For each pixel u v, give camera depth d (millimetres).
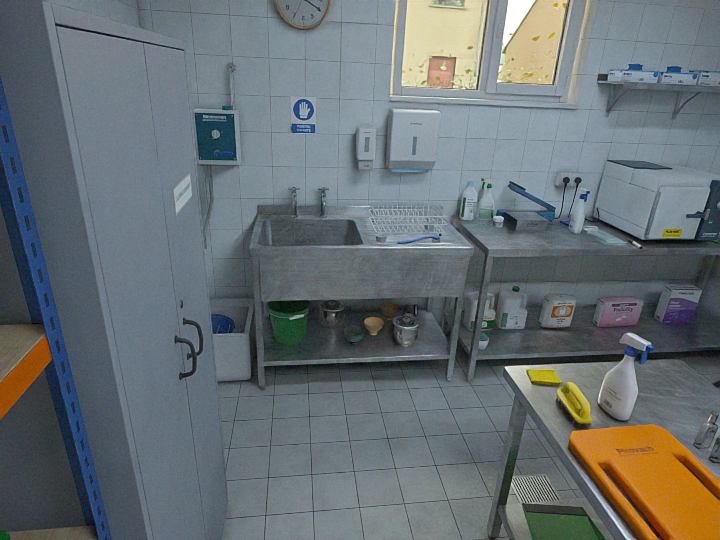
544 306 3116
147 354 939
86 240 681
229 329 2745
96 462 838
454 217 3043
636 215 2755
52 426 796
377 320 3015
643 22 2770
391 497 2068
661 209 2599
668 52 2860
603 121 2977
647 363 1707
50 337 666
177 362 1170
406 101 2748
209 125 2568
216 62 2551
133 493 877
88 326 734
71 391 726
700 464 1208
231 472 2157
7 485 832
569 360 3165
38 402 774
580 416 1355
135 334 871
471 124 2872
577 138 2999
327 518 1956
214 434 1665
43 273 650
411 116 2676
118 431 818
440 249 2493
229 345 2686
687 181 2601
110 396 788
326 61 2623
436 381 2878
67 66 622
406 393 2755
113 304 769
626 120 2995
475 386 2848
